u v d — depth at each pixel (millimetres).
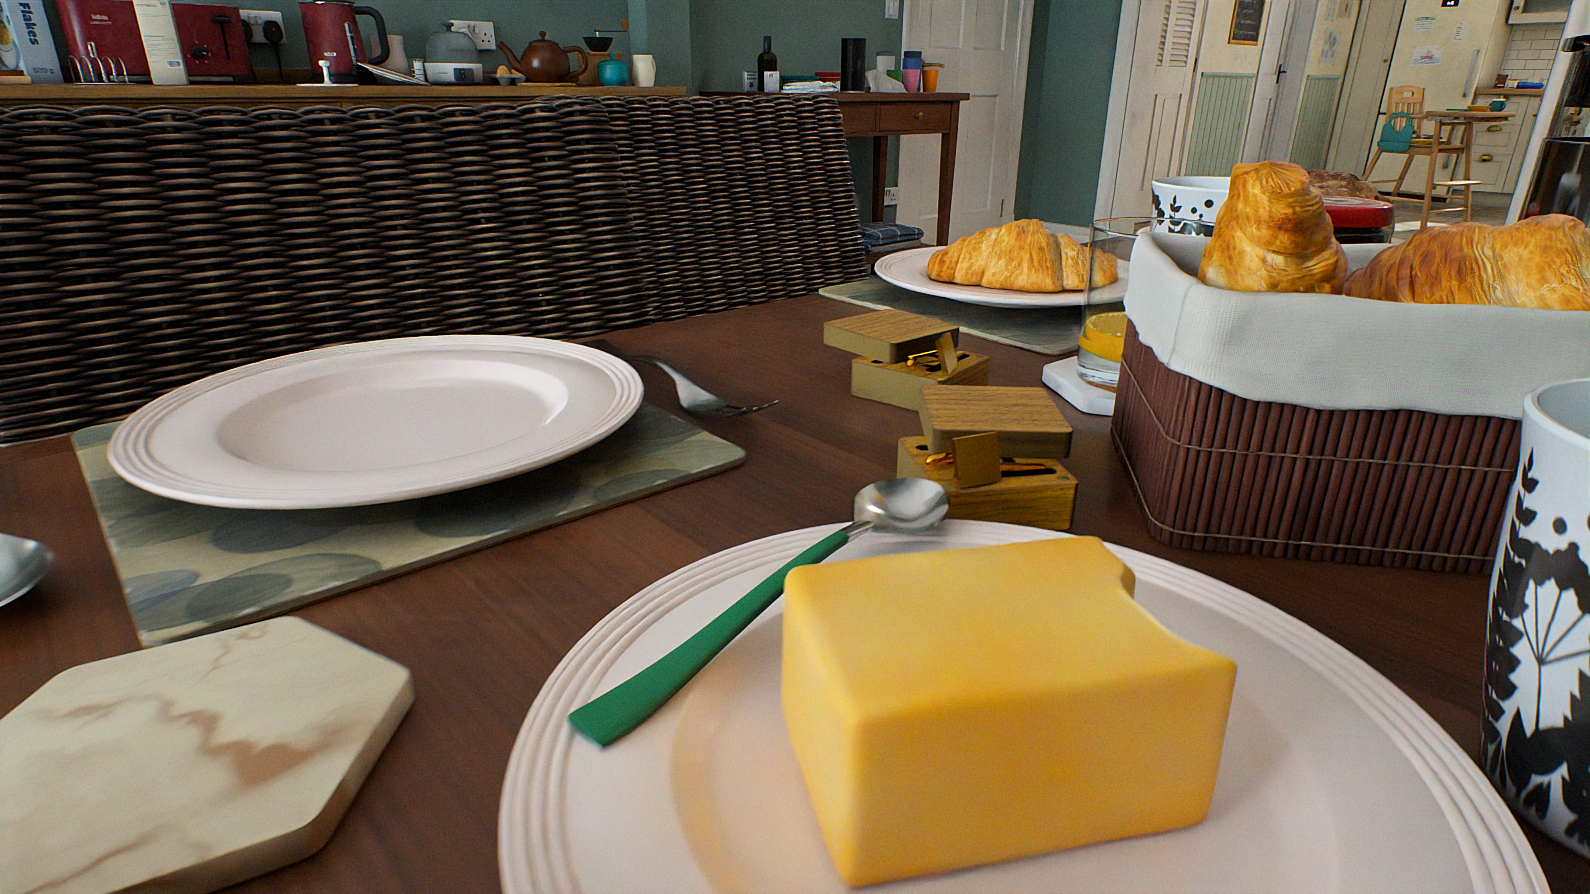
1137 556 306
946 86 4668
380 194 592
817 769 202
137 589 307
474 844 213
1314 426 323
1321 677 247
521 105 652
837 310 708
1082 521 372
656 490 392
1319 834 201
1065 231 5297
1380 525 333
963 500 351
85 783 215
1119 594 216
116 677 253
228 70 2387
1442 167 7573
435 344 527
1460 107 7383
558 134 658
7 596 304
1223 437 330
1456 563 333
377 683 252
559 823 195
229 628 292
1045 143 5266
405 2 2891
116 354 507
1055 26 5039
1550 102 3556
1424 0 7385
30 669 273
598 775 211
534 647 286
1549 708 206
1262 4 6625
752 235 1032
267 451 403
